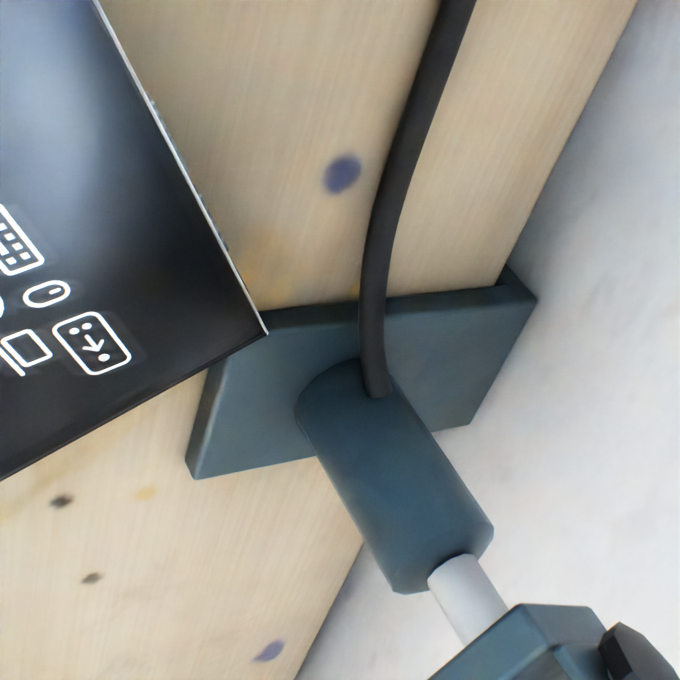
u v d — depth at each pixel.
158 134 0.130
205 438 0.210
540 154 0.204
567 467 0.241
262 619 0.312
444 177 0.195
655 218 0.207
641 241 0.211
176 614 0.281
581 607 0.181
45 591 0.238
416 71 0.170
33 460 0.167
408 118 0.172
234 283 0.159
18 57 0.113
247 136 0.163
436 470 0.193
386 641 0.333
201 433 0.210
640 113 0.207
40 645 0.256
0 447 0.161
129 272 0.146
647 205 0.208
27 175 0.125
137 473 0.220
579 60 0.188
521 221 0.219
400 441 0.197
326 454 0.205
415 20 0.162
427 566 0.185
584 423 0.233
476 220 0.210
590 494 0.235
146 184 0.135
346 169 0.180
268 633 0.323
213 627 0.299
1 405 0.154
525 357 0.250
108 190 0.133
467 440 0.277
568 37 0.182
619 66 0.211
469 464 0.277
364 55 0.162
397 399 0.208
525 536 0.259
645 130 0.206
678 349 0.205
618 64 0.211
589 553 0.237
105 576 0.246
